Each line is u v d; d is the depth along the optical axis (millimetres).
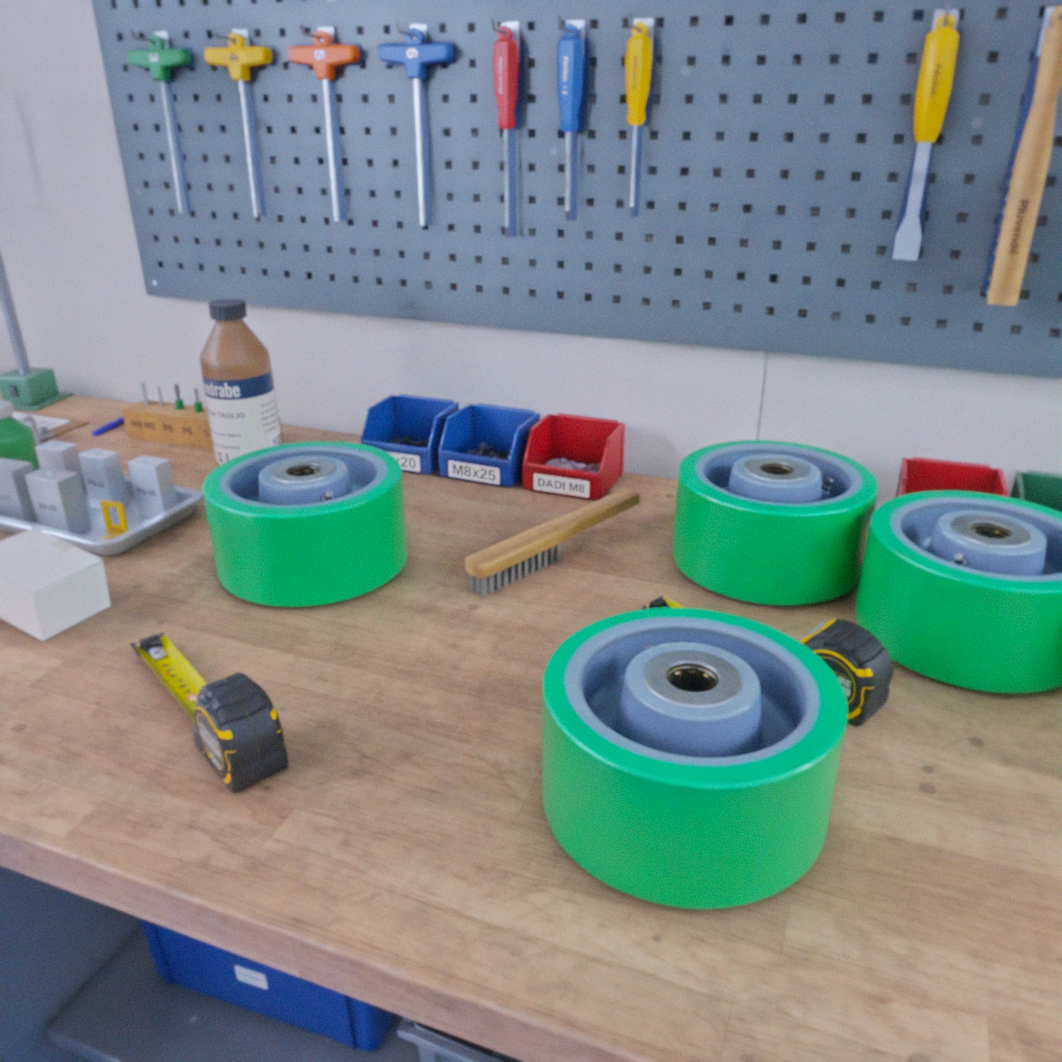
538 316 1196
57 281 1494
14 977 1222
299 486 913
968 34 906
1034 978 534
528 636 868
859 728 742
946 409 1074
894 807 661
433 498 1159
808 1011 516
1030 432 1051
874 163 983
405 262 1234
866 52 944
